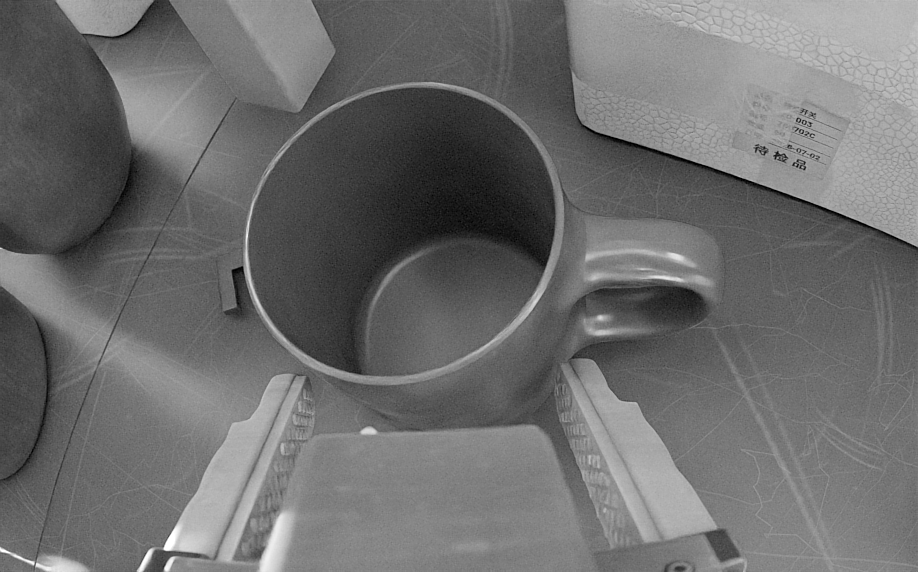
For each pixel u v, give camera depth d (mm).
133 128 341
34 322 295
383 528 66
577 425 169
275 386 189
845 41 158
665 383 245
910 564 194
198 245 304
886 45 149
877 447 217
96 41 382
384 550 62
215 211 309
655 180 275
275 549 62
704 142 255
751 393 237
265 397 183
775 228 258
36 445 284
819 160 226
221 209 309
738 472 228
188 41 358
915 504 203
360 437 86
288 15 284
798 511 217
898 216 228
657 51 220
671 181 273
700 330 250
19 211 246
